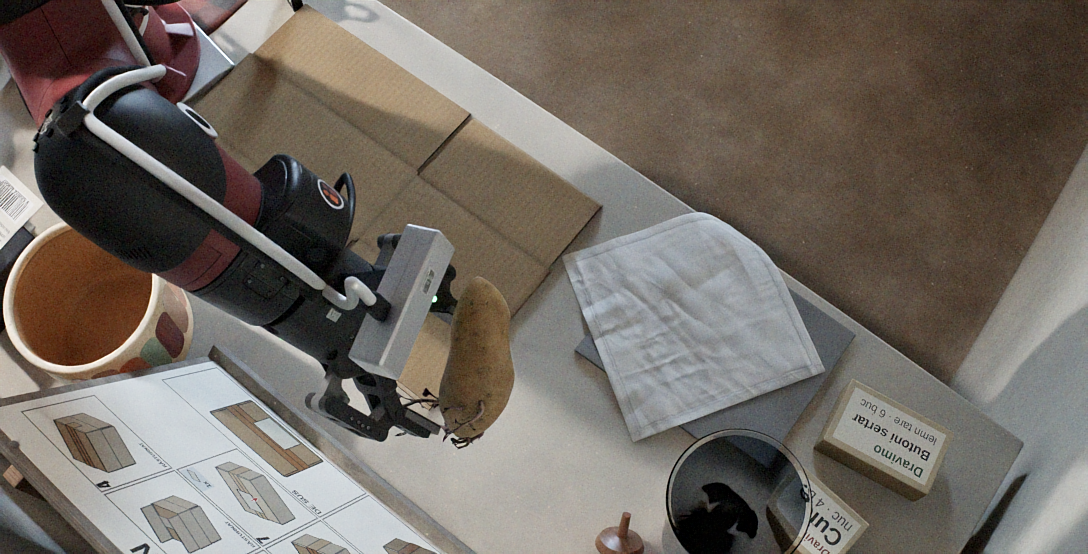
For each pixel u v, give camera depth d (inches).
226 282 23.77
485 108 44.70
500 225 42.27
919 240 76.53
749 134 79.76
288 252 24.18
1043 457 38.47
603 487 38.57
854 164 78.91
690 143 79.37
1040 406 43.95
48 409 30.36
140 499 29.38
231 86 44.73
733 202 77.50
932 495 38.49
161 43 43.54
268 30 46.24
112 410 32.47
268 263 21.80
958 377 70.20
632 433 39.32
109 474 29.50
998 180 78.63
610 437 39.30
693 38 83.12
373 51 45.45
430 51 45.81
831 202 77.62
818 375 40.12
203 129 23.90
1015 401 49.23
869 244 76.34
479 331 28.65
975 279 75.37
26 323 36.77
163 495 30.22
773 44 83.04
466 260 41.67
